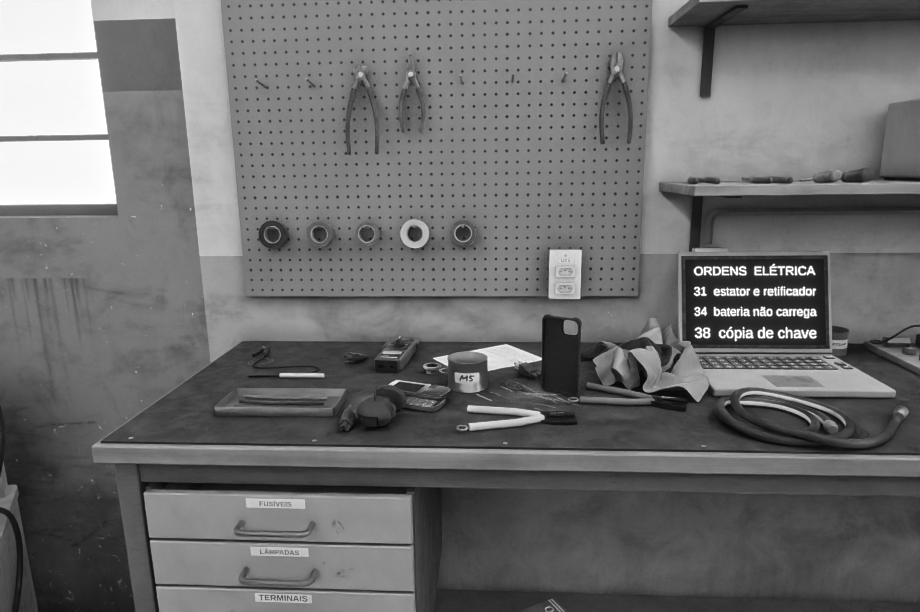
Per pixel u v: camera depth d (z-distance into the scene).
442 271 1.526
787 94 1.409
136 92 1.499
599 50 1.395
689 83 1.417
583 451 0.973
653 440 0.999
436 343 1.563
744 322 1.381
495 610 1.598
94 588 1.814
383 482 1.036
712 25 1.353
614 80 1.407
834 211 1.438
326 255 1.536
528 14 1.388
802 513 1.626
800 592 1.676
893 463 0.938
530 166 1.459
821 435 0.951
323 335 1.602
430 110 1.446
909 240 1.461
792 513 1.628
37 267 1.611
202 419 1.109
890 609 1.582
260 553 1.058
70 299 1.624
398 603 1.063
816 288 1.375
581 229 1.484
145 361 1.649
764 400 1.123
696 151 1.448
